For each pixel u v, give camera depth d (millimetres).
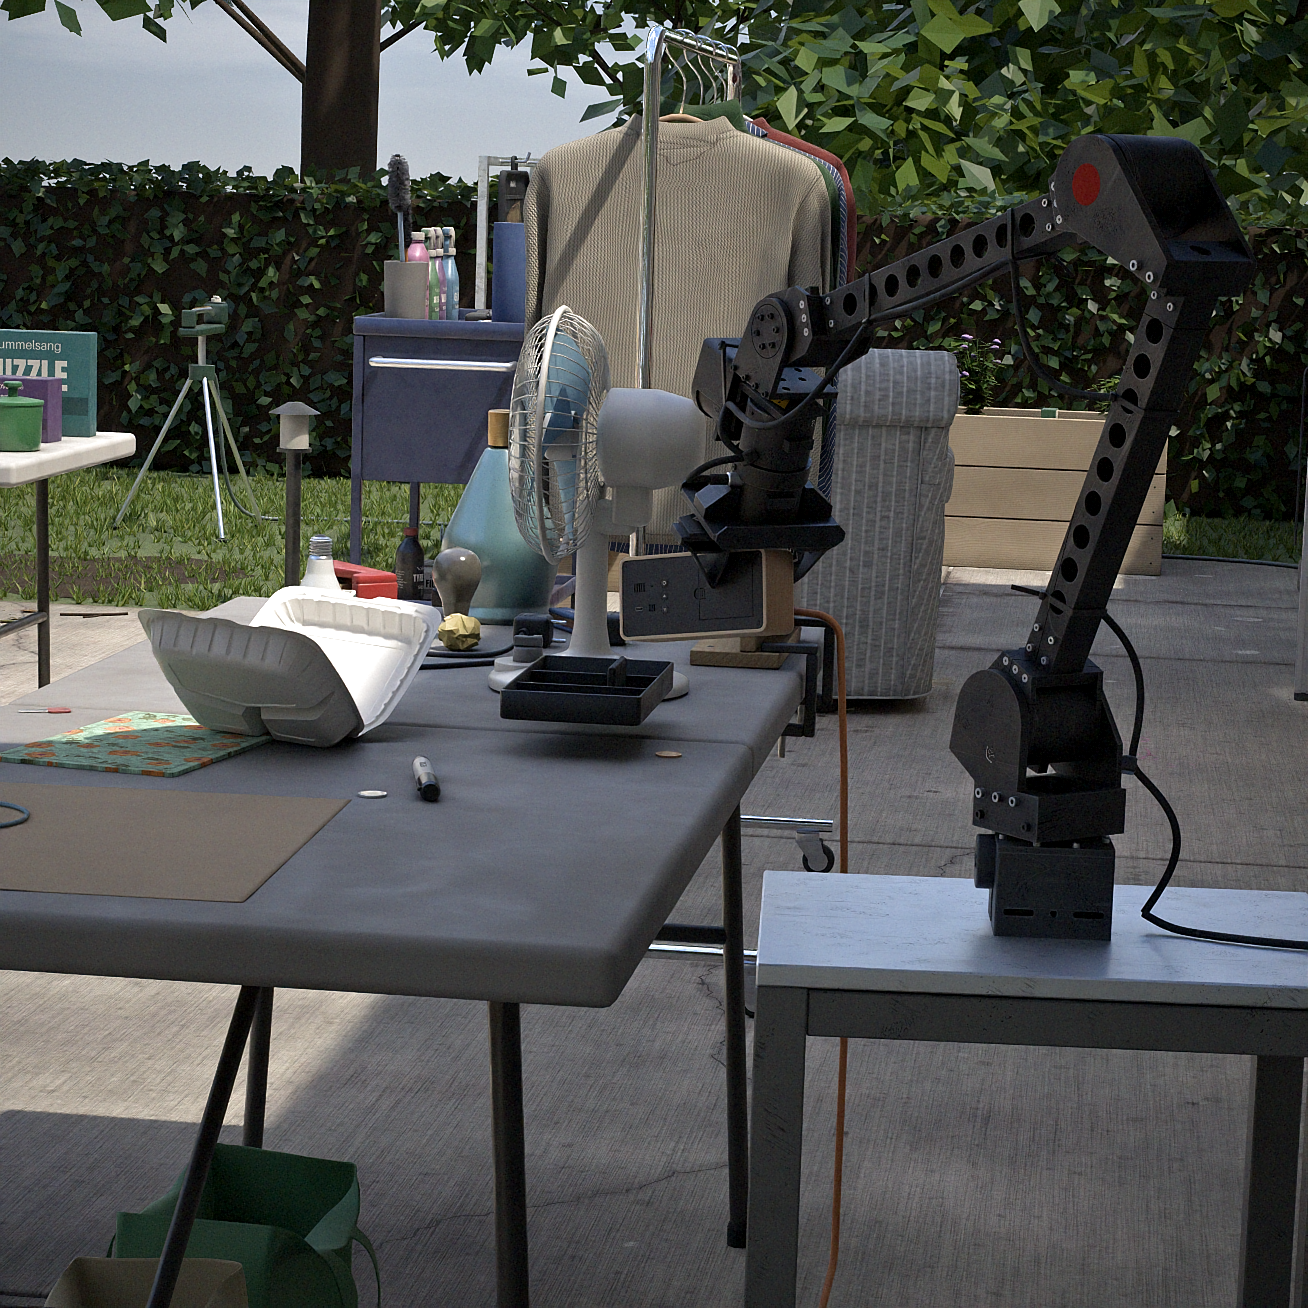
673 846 2720
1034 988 2301
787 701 3562
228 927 2389
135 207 13832
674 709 3416
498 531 3986
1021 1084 4837
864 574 7974
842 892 2548
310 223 13724
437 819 2799
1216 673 9042
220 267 13819
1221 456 13324
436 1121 4554
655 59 4988
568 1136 4503
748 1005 5160
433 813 2824
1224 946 2407
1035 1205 4264
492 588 3996
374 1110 4597
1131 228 2279
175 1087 4680
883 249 13445
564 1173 4336
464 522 4005
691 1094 4728
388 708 3185
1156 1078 4893
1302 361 13219
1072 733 2435
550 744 3183
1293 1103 2591
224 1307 2982
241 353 13857
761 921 2440
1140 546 11281
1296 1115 2592
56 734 3151
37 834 2683
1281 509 13312
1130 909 2520
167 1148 4390
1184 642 9645
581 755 3129
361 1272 3922
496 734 3230
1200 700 8552
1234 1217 4241
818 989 2315
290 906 2453
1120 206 2287
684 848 2734
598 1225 4126
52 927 2401
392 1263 3958
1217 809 7046
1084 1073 4908
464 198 13574
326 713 3073
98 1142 4407
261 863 2598
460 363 8234
